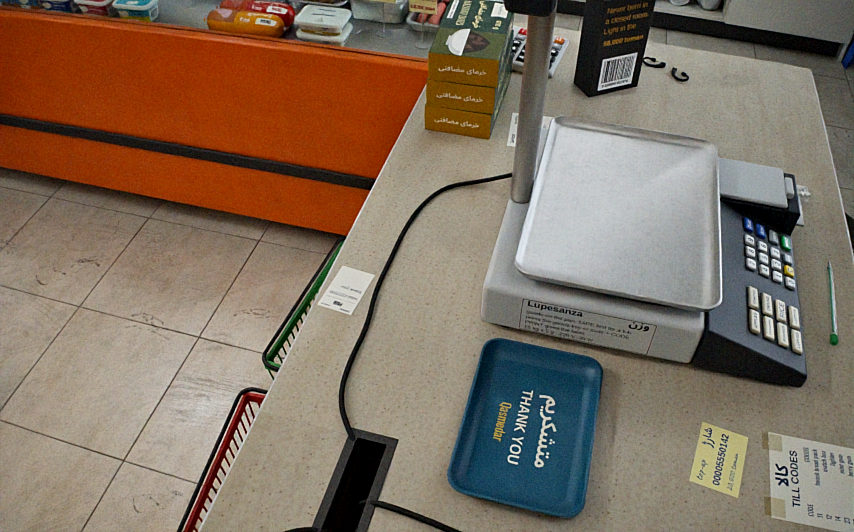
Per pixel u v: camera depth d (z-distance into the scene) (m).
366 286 0.886
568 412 0.755
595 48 1.131
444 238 0.949
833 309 0.863
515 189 0.877
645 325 0.765
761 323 0.783
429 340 0.829
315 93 1.794
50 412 1.792
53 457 1.701
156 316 2.028
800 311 0.861
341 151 1.901
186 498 1.636
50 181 2.459
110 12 1.904
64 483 1.653
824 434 0.737
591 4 1.107
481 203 0.999
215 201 2.171
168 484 1.660
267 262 2.185
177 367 1.903
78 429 1.759
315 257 2.202
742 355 0.757
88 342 1.957
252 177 2.057
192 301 2.070
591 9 1.111
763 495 0.689
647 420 0.753
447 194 1.013
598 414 0.758
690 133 1.124
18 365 1.895
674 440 0.735
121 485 1.654
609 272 0.784
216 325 2.008
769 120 1.154
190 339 1.971
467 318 0.852
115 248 2.224
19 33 1.916
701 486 0.697
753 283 0.823
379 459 0.760
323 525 0.670
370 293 0.879
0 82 2.070
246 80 1.823
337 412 0.759
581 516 0.677
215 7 1.952
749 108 1.178
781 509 0.677
